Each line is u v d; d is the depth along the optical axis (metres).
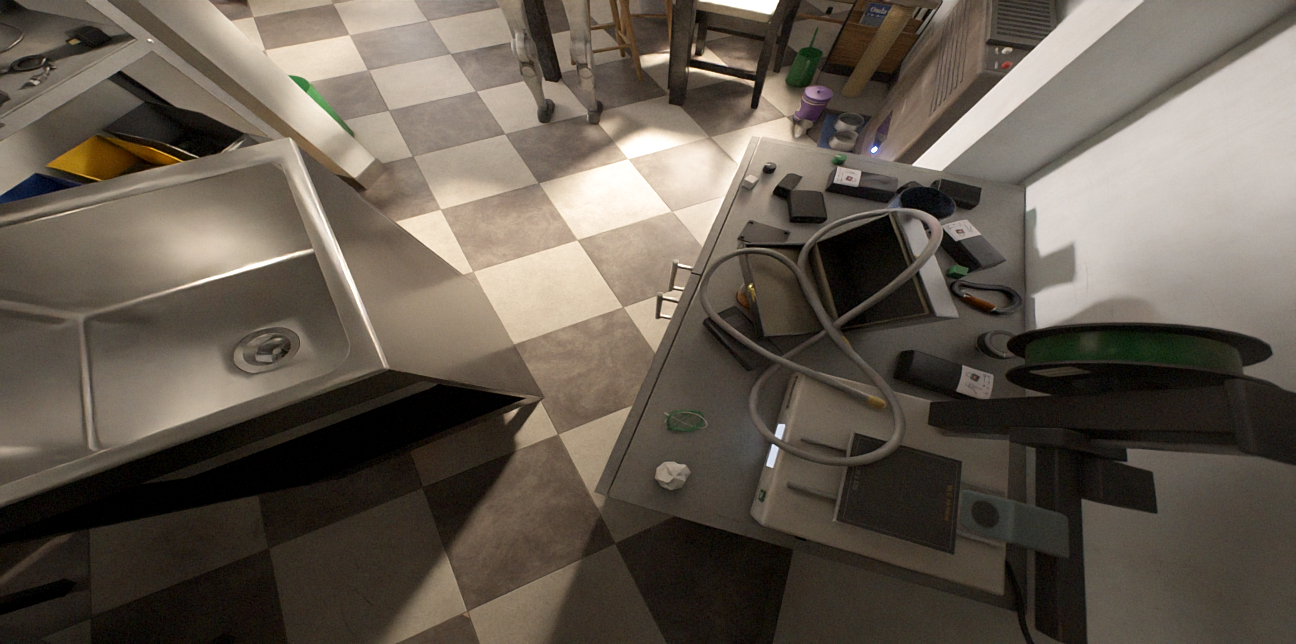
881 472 0.434
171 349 0.690
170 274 0.697
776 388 0.553
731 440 0.520
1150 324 0.274
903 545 0.420
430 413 1.111
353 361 0.450
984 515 0.308
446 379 0.592
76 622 0.980
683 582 1.049
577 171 1.689
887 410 0.483
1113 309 0.493
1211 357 0.264
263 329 0.717
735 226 0.677
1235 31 0.466
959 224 0.654
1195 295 0.418
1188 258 0.438
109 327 0.703
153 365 0.676
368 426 1.091
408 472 1.150
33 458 0.545
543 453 1.183
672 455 0.510
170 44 1.012
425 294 0.744
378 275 0.597
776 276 0.587
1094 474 0.305
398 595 1.021
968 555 0.417
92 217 0.553
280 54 1.989
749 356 0.540
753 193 0.712
